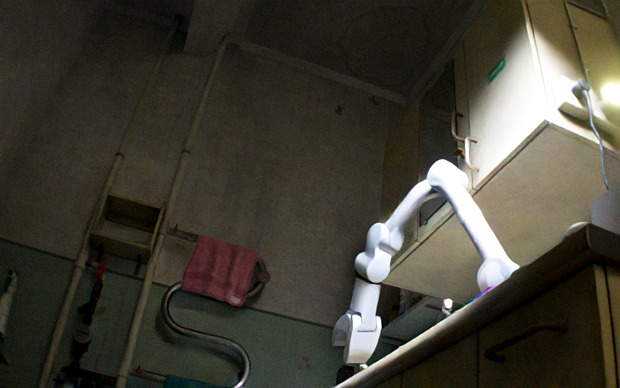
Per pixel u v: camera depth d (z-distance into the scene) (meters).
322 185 2.692
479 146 1.393
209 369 2.092
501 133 1.298
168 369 2.033
